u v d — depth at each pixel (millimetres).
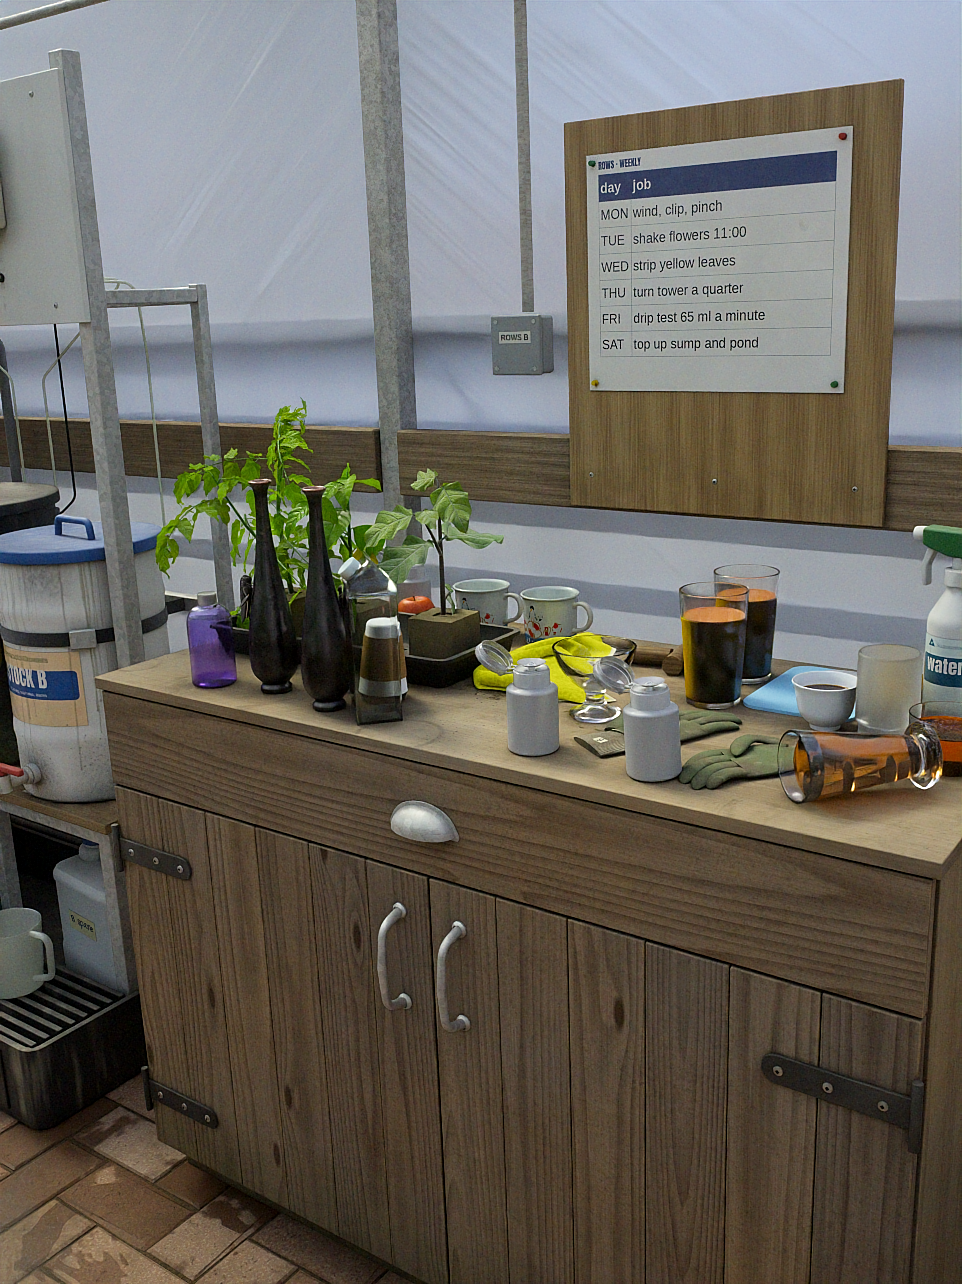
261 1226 1931
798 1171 1302
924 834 1189
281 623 1676
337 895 1625
